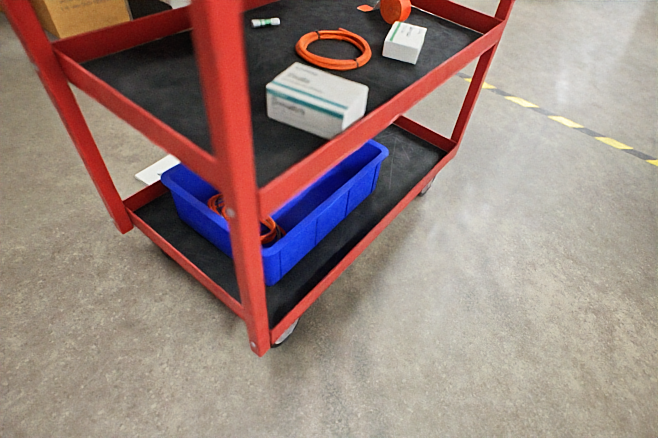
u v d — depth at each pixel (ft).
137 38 2.181
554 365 2.952
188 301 2.961
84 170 3.733
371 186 3.082
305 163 1.515
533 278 3.488
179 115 1.819
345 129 1.785
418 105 5.201
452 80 5.780
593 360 3.016
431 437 2.521
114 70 2.007
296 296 2.474
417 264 3.446
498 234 3.800
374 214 3.025
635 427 2.713
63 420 2.352
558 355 3.011
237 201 1.307
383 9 2.788
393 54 2.432
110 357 2.623
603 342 3.133
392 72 2.330
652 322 3.316
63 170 3.701
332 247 2.766
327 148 1.596
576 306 3.338
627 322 3.287
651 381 2.955
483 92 5.649
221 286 2.459
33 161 3.734
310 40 2.451
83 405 2.416
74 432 2.317
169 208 2.829
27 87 4.490
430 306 3.177
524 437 2.585
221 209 2.863
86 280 2.977
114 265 3.091
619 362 3.030
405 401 2.655
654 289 3.562
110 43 2.080
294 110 1.798
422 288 3.285
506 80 5.988
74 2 5.161
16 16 1.655
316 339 2.880
